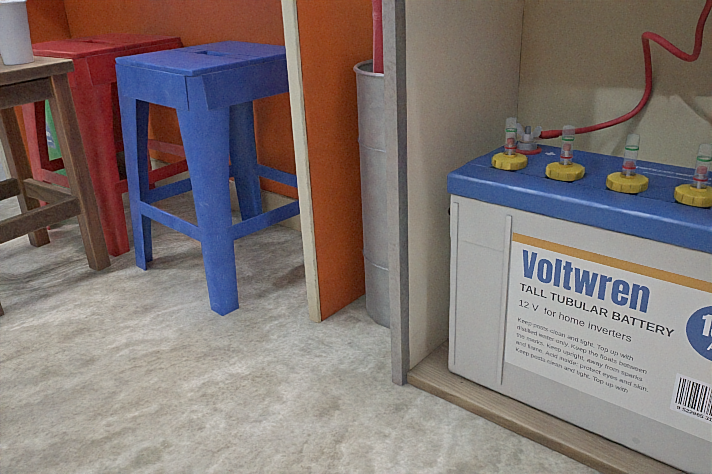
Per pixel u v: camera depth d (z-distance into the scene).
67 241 1.543
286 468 0.833
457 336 0.933
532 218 0.783
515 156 0.845
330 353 1.067
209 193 1.117
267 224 1.227
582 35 0.950
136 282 1.332
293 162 1.477
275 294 1.260
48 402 0.980
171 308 1.227
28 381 1.031
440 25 0.831
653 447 0.784
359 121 1.025
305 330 1.135
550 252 0.783
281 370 1.030
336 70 1.030
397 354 0.958
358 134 1.112
